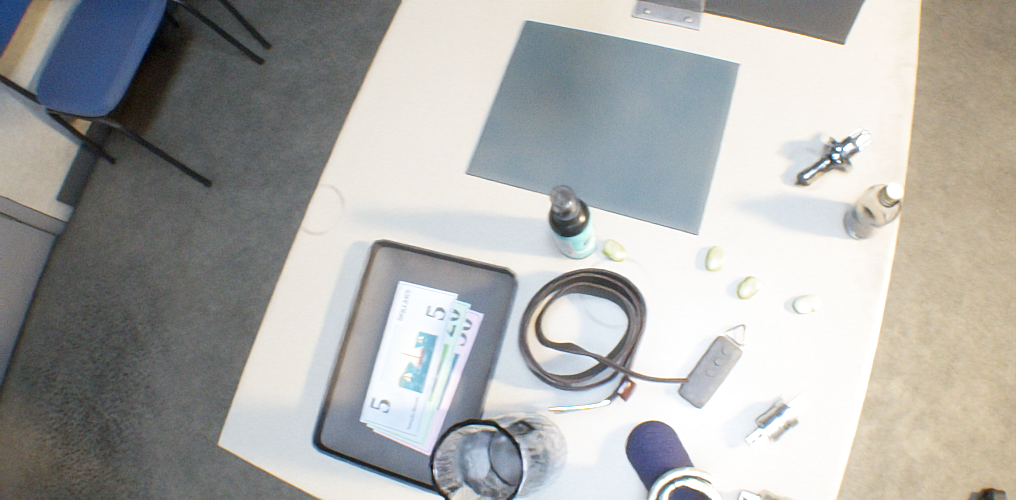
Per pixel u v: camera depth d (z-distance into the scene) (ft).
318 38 6.553
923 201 4.736
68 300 6.230
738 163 2.120
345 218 2.365
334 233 2.354
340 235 2.346
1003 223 4.514
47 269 6.442
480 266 2.146
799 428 1.809
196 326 5.768
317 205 2.408
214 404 5.472
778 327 1.923
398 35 2.587
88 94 4.991
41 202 6.169
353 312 2.179
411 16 2.606
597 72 2.330
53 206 6.340
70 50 5.279
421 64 2.514
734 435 1.848
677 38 2.319
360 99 2.523
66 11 5.840
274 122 6.319
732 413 1.871
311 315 2.269
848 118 2.083
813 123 2.106
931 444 4.143
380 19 6.452
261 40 6.532
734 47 2.260
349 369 2.160
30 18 5.450
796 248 1.988
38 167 6.030
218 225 6.073
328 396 2.102
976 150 4.752
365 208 2.360
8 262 5.943
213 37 6.934
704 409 1.893
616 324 2.038
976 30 5.074
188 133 6.546
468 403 2.041
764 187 2.075
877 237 1.937
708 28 2.306
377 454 2.044
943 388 4.252
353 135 2.474
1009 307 4.302
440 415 2.043
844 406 1.798
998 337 4.256
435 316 2.141
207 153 6.394
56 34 5.809
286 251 5.811
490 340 2.093
